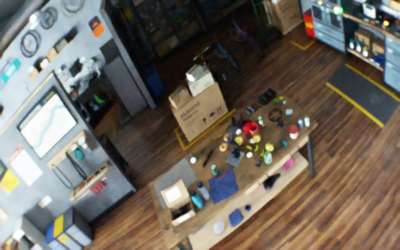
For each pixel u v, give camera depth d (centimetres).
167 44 742.8
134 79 576.5
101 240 400.4
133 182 463.3
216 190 258.3
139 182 455.8
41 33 602.6
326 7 393.4
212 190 260.6
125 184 429.6
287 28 545.2
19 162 328.6
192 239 304.5
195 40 745.7
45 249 377.7
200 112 446.7
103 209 433.4
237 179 255.1
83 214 420.5
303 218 276.5
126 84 577.5
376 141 280.2
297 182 312.4
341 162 294.3
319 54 451.3
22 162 331.2
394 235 195.3
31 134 321.0
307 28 496.1
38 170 349.5
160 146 495.7
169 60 736.7
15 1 430.6
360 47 359.7
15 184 338.4
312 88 404.9
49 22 593.1
